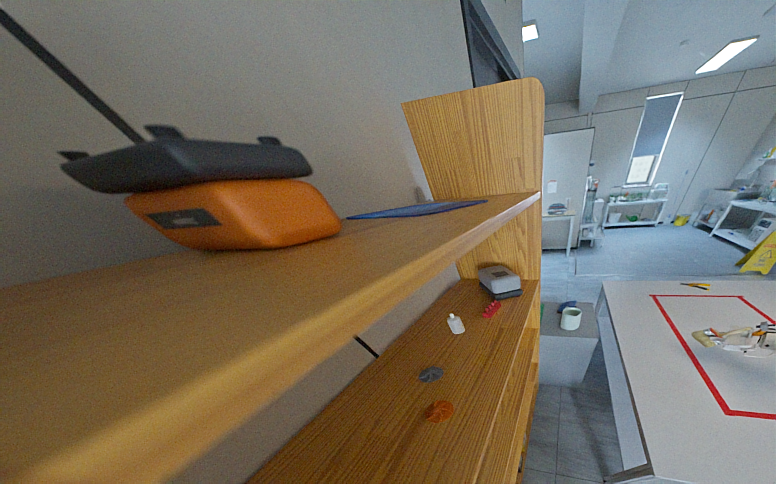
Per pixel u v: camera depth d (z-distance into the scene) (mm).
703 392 825
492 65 1101
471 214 276
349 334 87
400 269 112
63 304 110
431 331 570
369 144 436
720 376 878
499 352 478
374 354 511
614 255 4042
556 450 1280
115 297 113
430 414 360
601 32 1890
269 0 280
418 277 125
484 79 1067
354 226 277
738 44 2767
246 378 59
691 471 619
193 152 128
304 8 314
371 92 428
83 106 182
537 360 1260
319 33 335
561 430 1377
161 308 94
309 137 338
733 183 4865
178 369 56
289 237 180
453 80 690
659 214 5314
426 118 493
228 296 99
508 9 1068
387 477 288
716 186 5010
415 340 542
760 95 3899
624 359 1001
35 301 119
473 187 590
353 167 410
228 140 260
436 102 470
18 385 56
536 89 429
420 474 288
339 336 83
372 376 449
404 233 200
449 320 517
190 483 261
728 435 690
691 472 617
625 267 3515
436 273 143
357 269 117
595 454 1244
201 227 170
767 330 782
